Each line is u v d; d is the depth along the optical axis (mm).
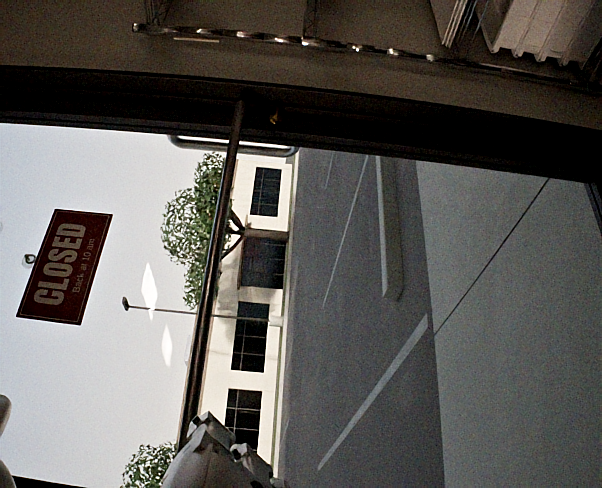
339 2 1402
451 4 1177
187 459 130
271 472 186
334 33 1307
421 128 1213
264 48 1238
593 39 1193
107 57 1166
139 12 1285
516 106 1221
